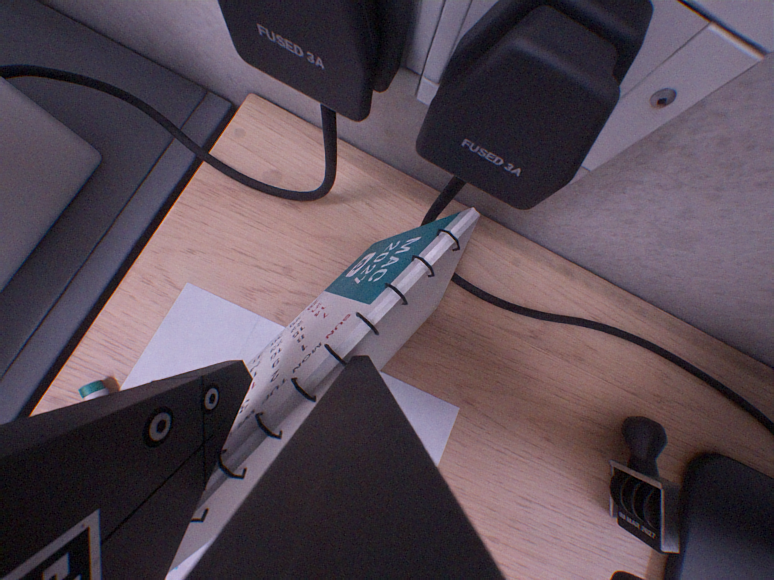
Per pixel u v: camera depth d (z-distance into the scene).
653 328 0.259
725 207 0.154
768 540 0.234
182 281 0.202
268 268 0.213
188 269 0.204
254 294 0.208
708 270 0.201
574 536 0.221
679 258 0.202
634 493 0.207
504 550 0.211
